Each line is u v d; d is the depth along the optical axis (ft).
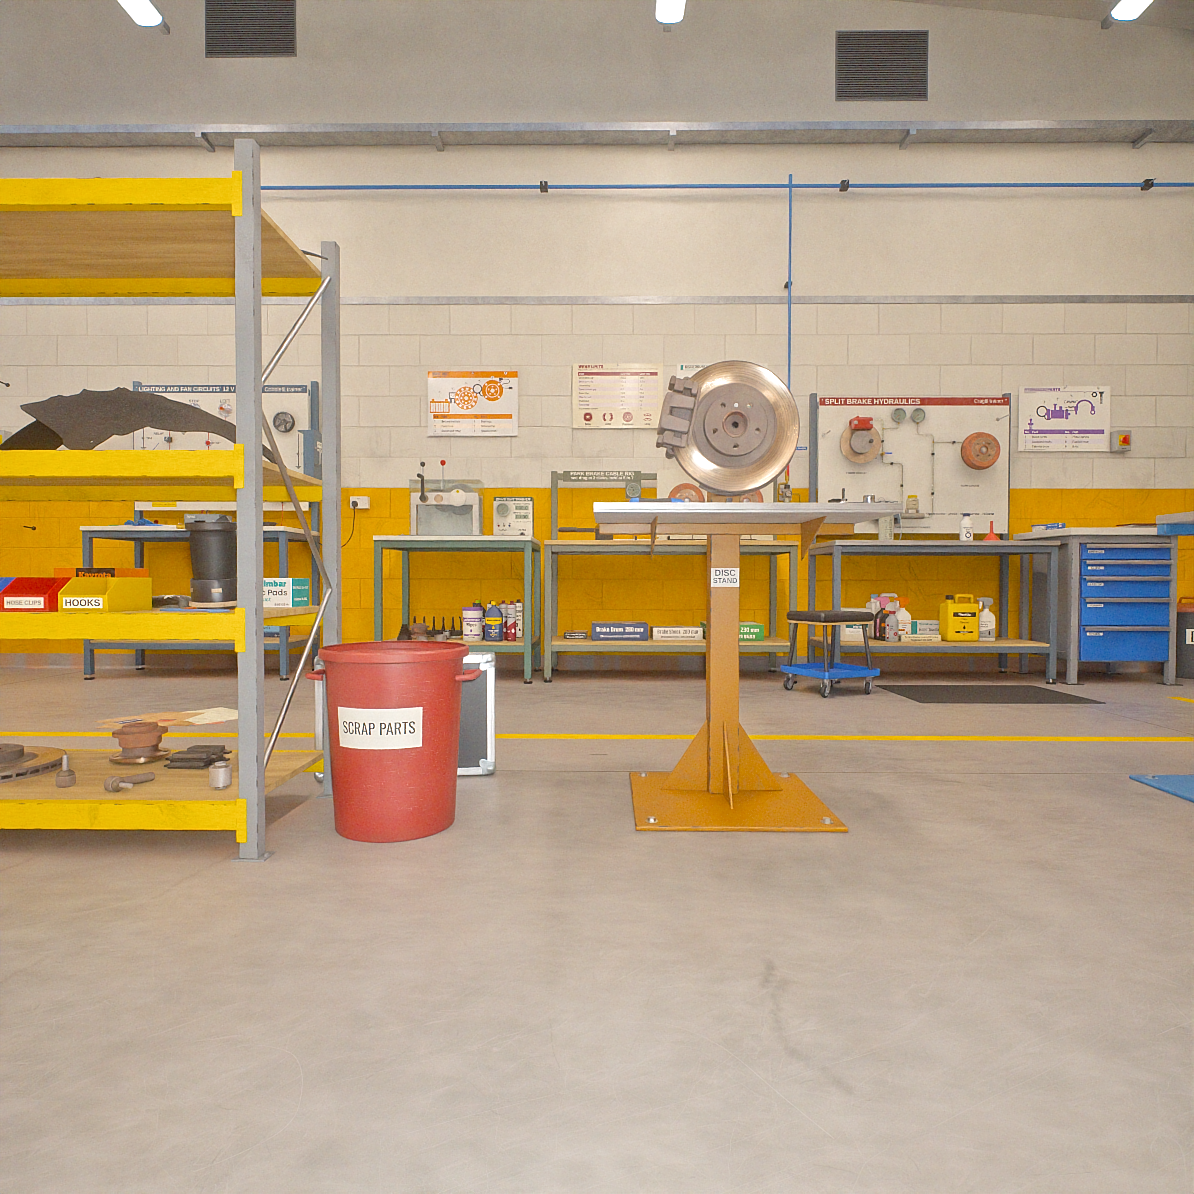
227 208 5.079
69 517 16.127
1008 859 5.170
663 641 14.421
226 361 16.023
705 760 6.724
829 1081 2.870
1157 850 5.350
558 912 4.328
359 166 15.910
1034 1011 3.341
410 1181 2.388
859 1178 2.404
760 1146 2.539
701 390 6.120
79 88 15.942
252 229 5.018
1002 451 15.457
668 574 16.010
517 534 15.043
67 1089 2.815
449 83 15.854
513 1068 2.942
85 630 5.085
